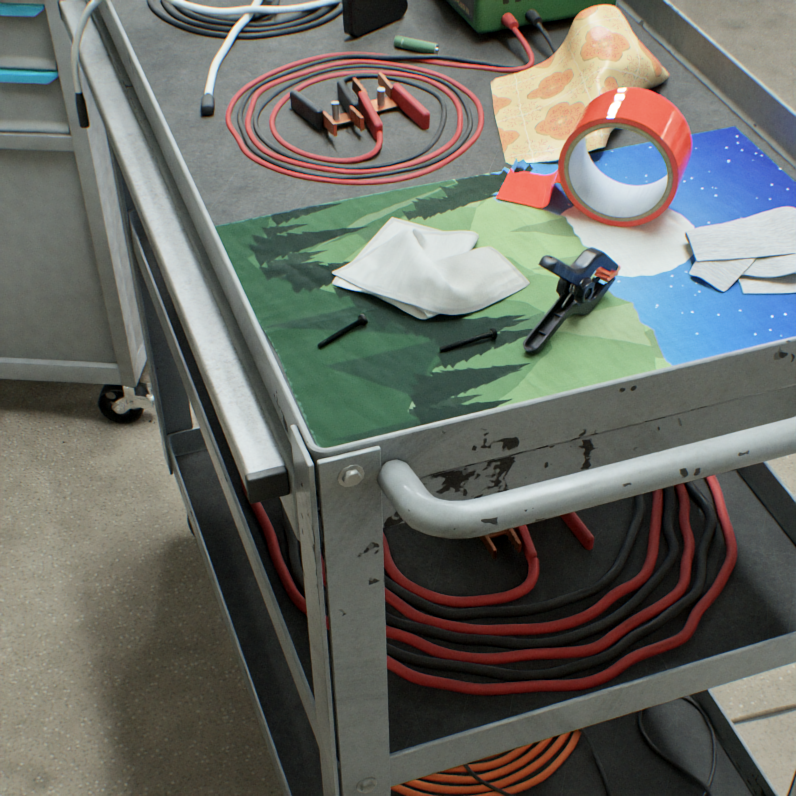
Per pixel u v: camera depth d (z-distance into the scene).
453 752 1.095
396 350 0.955
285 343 0.961
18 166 1.864
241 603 1.717
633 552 1.281
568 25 1.328
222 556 1.776
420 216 1.080
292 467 0.884
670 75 1.254
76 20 1.364
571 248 1.047
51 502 2.042
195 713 1.760
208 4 1.361
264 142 1.162
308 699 1.113
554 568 1.266
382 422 0.900
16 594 1.908
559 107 1.165
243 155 1.149
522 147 1.148
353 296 1.002
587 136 1.134
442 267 1.000
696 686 1.159
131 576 1.933
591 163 1.092
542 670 1.170
